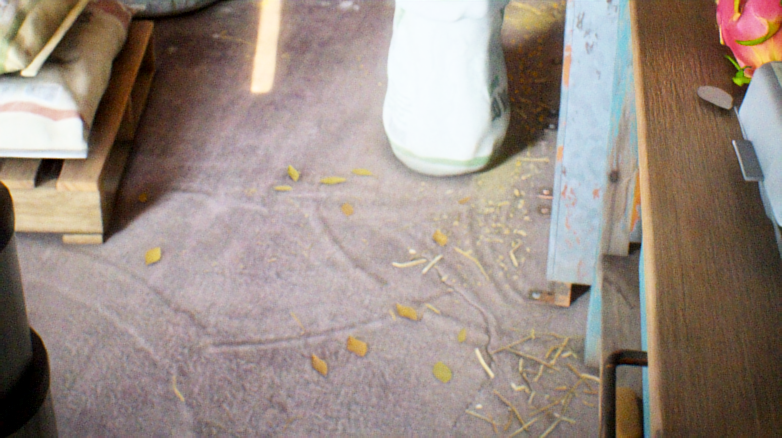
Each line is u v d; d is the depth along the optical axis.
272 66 2.915
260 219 2.258
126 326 1.922
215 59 2.944
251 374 1.824
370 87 2.818
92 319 1.933
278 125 2.625
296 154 2.504
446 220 2.273
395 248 2.178
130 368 1.819
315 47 3.029
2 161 2.419
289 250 2.161
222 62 2.929
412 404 1.769
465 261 2.142
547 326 1.958
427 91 2.369
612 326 1.608
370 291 2.048
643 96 0.804
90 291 2.008
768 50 0.794
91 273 2.060
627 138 1.710
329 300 2.020
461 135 2.372
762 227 0.645
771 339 0.548
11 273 0.768
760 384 0.517
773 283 0.593
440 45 2.341
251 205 2.305
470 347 1.904
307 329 1.940
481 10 2.302
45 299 1.976
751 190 0.684
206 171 2.423
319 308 1.997
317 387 1.801
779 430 0.486
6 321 0.763
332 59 2.963
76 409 1.716
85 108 2.201
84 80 2.267
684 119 0.771
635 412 1.386
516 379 1.828
